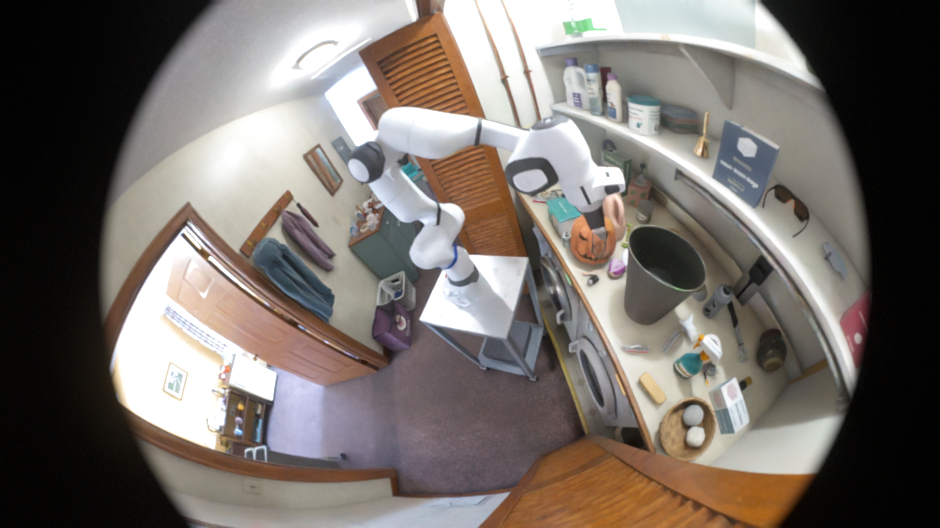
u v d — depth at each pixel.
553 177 0.379
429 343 1.986
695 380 0.485
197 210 0.513
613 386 0.789
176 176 0.333
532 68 0.858
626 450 0.390
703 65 0.235
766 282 0.417
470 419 1.466
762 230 0.236
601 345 0.815
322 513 0.517
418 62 0.635
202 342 1.408
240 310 0.939
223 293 0.799
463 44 0.720
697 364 0.428
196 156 0.449
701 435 0.343
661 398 0.484
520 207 1.550
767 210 0.246
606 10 0.485
